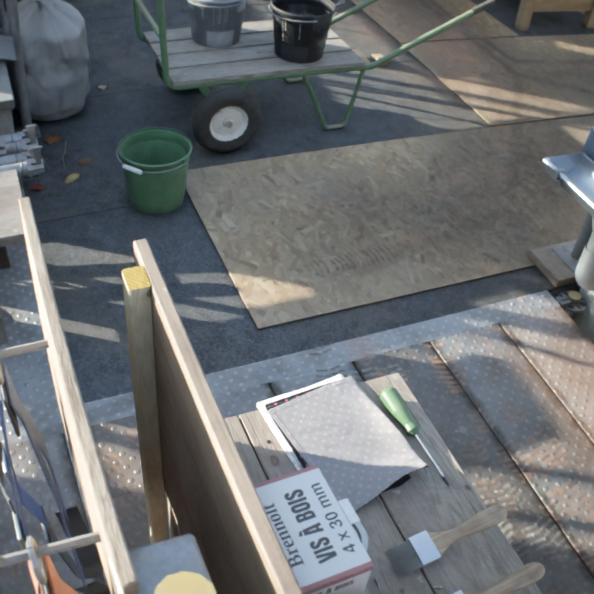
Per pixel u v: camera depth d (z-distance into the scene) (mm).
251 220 3088
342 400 1345
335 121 3750
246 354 2569
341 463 1246
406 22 4766
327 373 2539
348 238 3060
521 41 4755
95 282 2755
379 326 2725
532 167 3604
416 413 1350
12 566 1923
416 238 3103
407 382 2542
